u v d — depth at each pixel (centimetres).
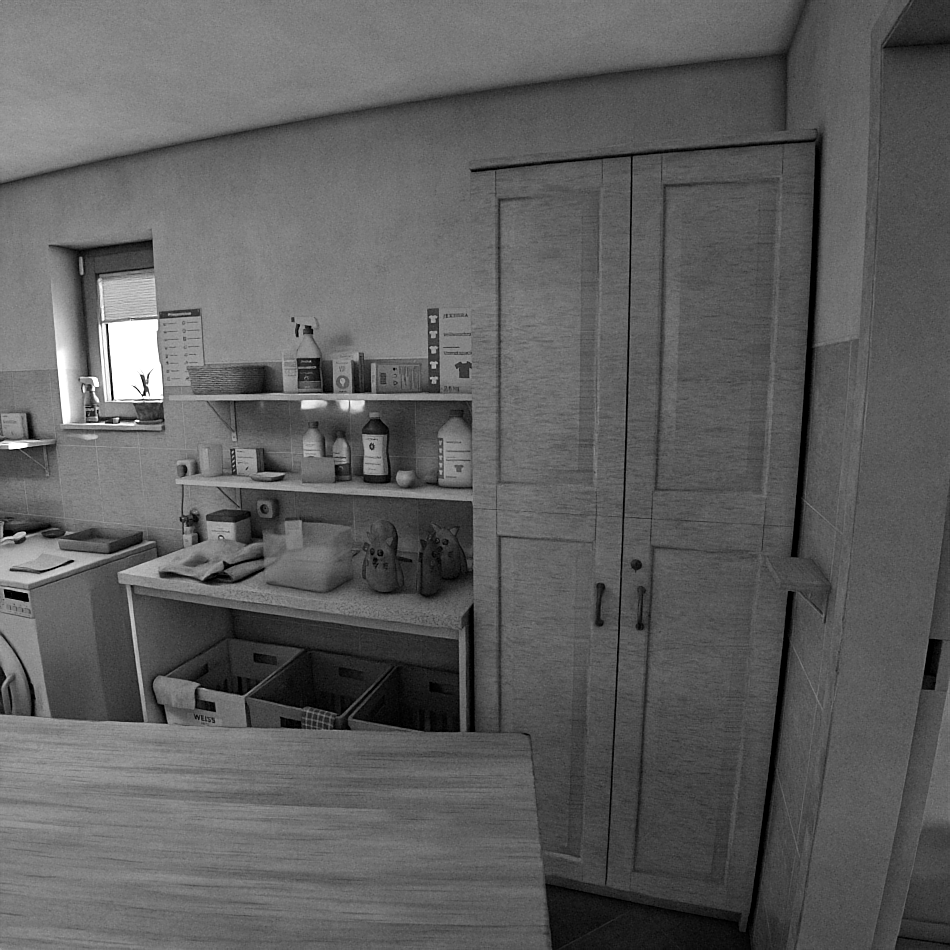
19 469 270.2
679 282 133.0
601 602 149.5
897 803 97.3
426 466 207.3
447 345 183.0
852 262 100.7
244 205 213.2
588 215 136.8
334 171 200.9
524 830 97.9
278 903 83.2
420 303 199.0
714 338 132.6
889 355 88.2
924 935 146.0
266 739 121.8
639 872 158.1
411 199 194.4
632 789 154.7
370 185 197.9
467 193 188.7
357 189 199.4
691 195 129.7
